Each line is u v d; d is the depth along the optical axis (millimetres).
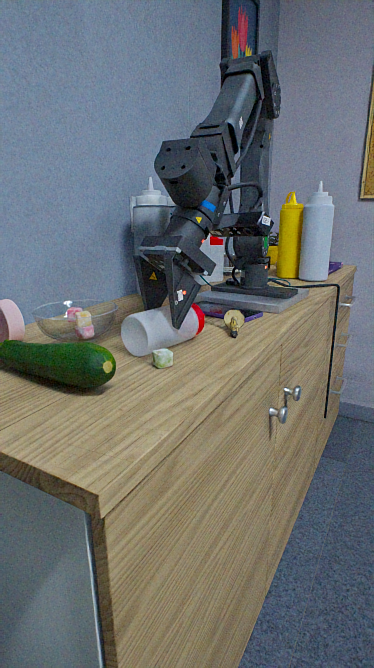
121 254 928
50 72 690
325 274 1108
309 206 1062
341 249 1705
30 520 343
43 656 403
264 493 708
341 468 1497
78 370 405
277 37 1603
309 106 1621
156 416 379
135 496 324
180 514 406
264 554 777
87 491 280
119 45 828
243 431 551
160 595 391
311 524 1229
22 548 364
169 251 514
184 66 1049
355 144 1575
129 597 338
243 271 856
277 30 1593
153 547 364
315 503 1317
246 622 724
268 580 847
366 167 1564
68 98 732
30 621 397
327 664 847
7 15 609
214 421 452
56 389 439
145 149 953
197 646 507
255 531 689
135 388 440
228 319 659
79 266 815
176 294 530
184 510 413
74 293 813
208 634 540
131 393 428
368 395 1812
